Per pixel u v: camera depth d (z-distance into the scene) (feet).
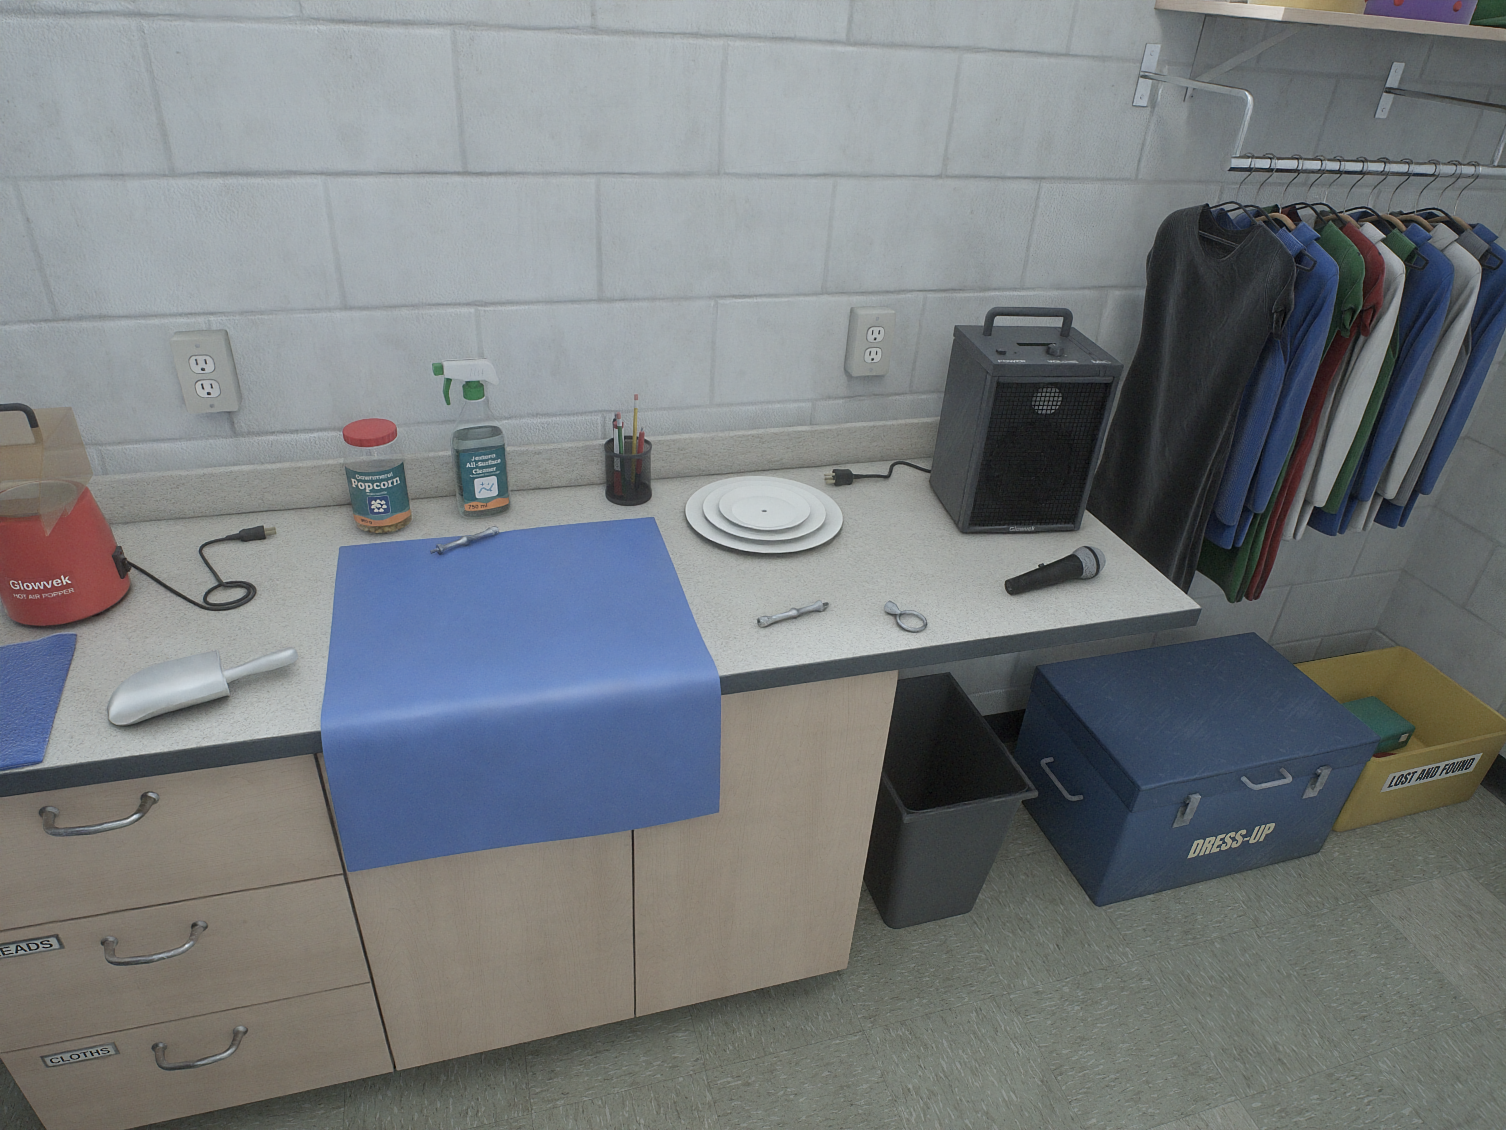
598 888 4.849
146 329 4.692
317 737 3.802
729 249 5.334
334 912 4.422
